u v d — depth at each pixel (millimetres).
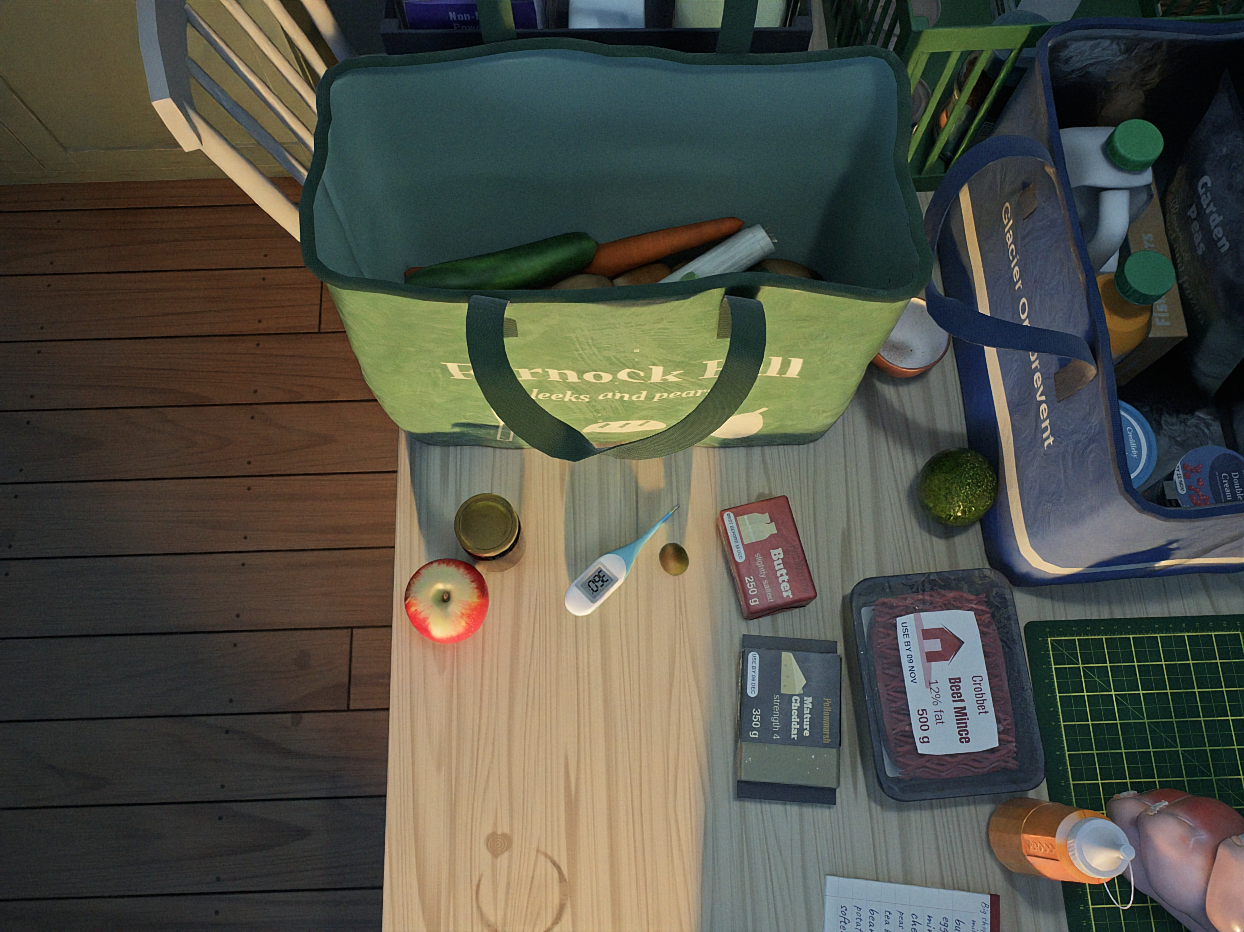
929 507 916
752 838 888
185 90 1030
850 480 984
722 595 951
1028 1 1060
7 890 1571
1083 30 802
